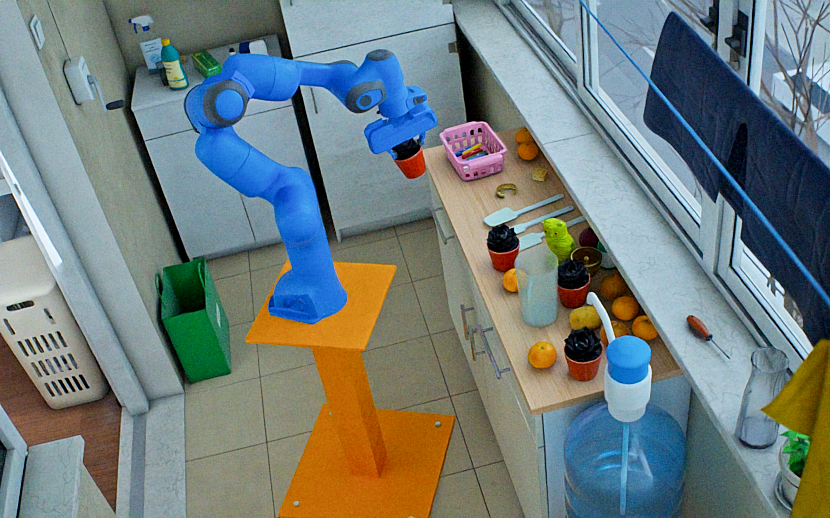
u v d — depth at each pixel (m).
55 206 2.675
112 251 2.820
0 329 2.986
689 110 1.341
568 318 2.133
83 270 2.821
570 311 2.151
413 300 3.487
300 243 2.158
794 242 1.114
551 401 1.933
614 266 2.241
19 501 1.820
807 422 0.951
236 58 2.022
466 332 2.616
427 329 3.345
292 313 2.363
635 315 2.073
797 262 0.894
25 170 2.515
